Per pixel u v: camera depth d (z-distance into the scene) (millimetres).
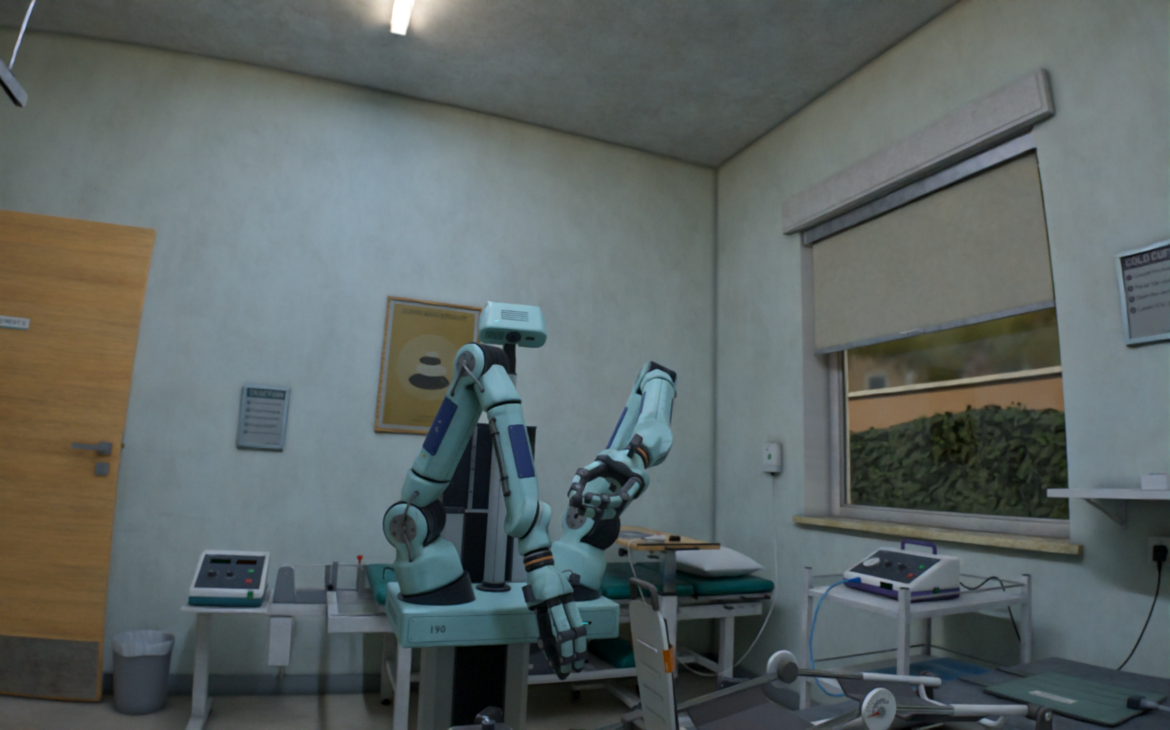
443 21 2866
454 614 1365
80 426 2581
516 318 1672
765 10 2683
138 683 2406
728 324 3885
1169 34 1689
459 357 1404
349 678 2950
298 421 3060
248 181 3137
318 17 2844
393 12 2762
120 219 2892
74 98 2877
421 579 1405
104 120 2919
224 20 2852
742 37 2876
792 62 3033
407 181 3436
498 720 1041
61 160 2823
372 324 3257
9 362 2507
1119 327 1836
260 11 2794
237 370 2994
